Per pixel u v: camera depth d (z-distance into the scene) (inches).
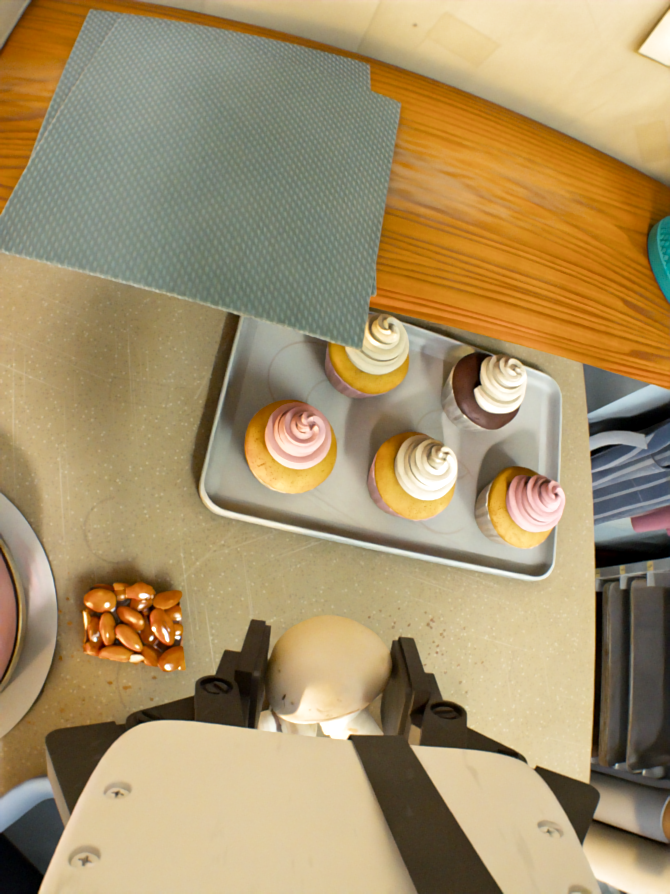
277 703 6.95
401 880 3.10
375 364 16.46
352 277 9.14
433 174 10.61
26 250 7.54
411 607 17.54
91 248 7.87
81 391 15.95
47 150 8.00
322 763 4.41
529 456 20.13
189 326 17.48
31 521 14.67
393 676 7.28
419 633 17.42
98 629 14.04
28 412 15.31
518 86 11.49
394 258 9.75
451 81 11.61
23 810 8.80
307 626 7.36
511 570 18.75
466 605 18.14
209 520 16.27
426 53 10.92
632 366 11.39
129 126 8.56
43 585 14.26
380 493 16.48
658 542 54.44
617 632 52.21
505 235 10.79
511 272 10.57
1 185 7.82
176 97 9.00
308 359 18.29
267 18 10.25
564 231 11.44
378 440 18.37
